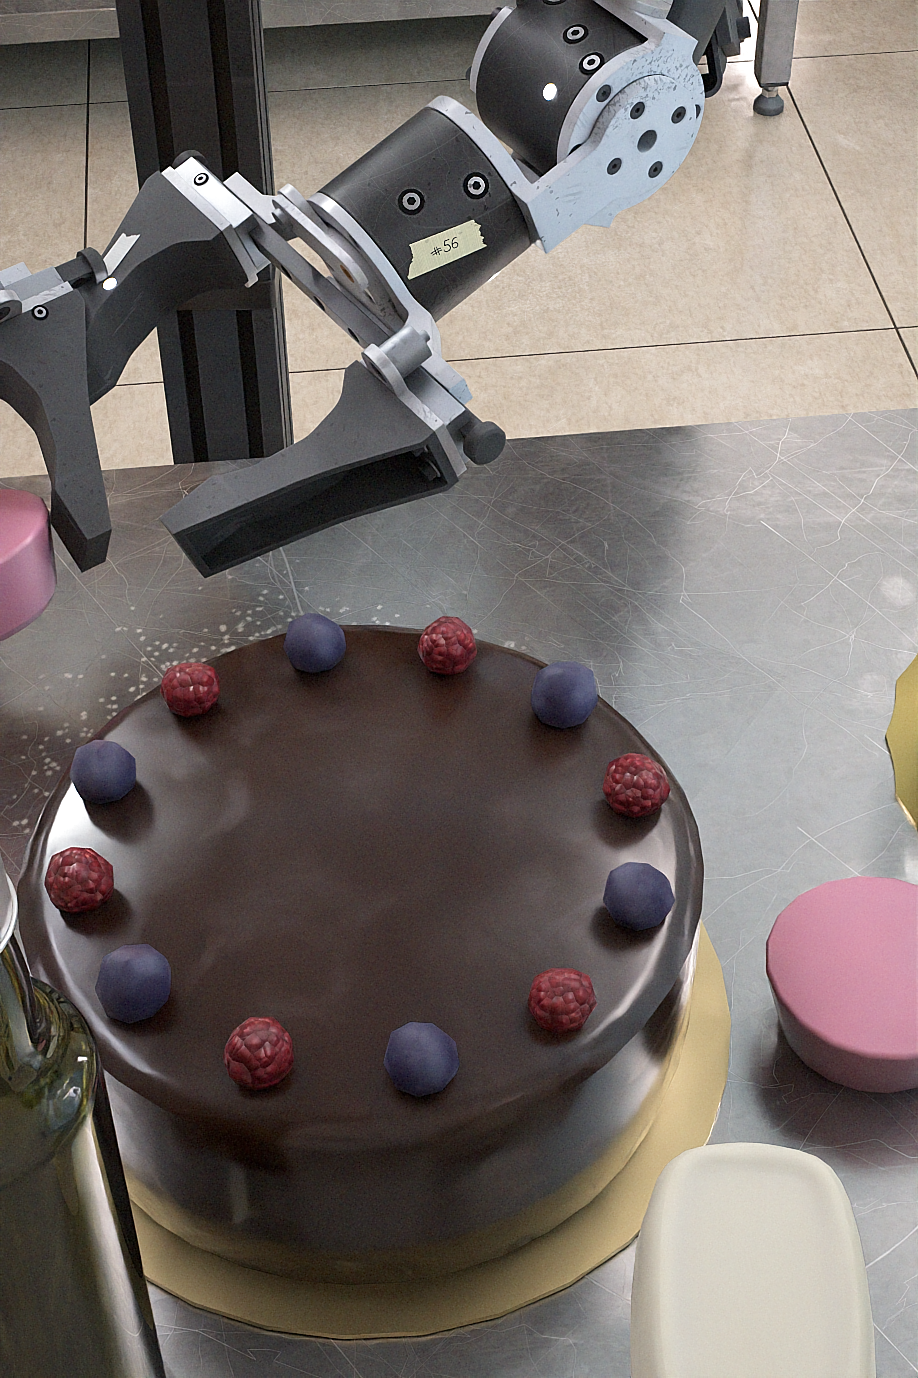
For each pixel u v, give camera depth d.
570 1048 0.517
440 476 0.654
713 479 0.787
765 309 2.434
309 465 0.641
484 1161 0.516
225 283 0.720
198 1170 0.523
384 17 2.592
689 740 0.691
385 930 0.543
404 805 0.574
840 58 2.849
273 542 0.660
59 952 0.539
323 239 0.669
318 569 0.753
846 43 2.878
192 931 0.544
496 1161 0.518
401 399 0.644
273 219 0.707
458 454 0.648
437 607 0.738
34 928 0.547
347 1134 0.502
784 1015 0.586
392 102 2.776
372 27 2.922
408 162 0.670
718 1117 0.588
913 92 2.782
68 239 2.552
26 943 0.546
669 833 0.566
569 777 0.581
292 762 0.586
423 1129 0.504
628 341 2.392
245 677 0.610
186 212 0.710
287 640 0.607
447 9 2.594
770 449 0.799
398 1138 0.503
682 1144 0.579
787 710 0.701
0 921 0.347
